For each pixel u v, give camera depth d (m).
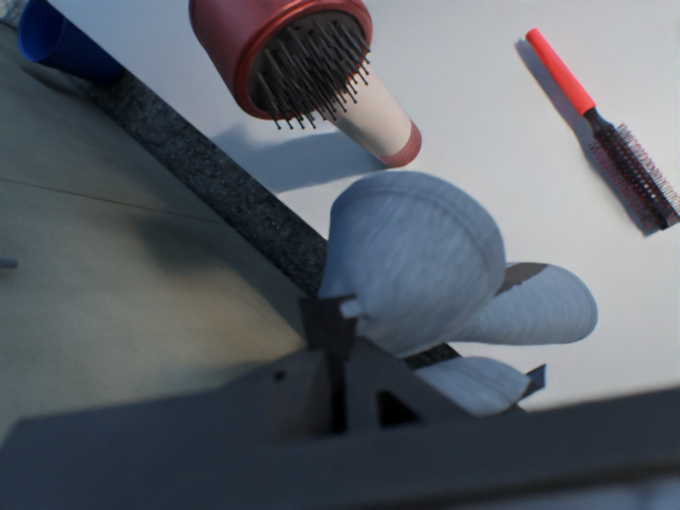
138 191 1.309
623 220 0.475
